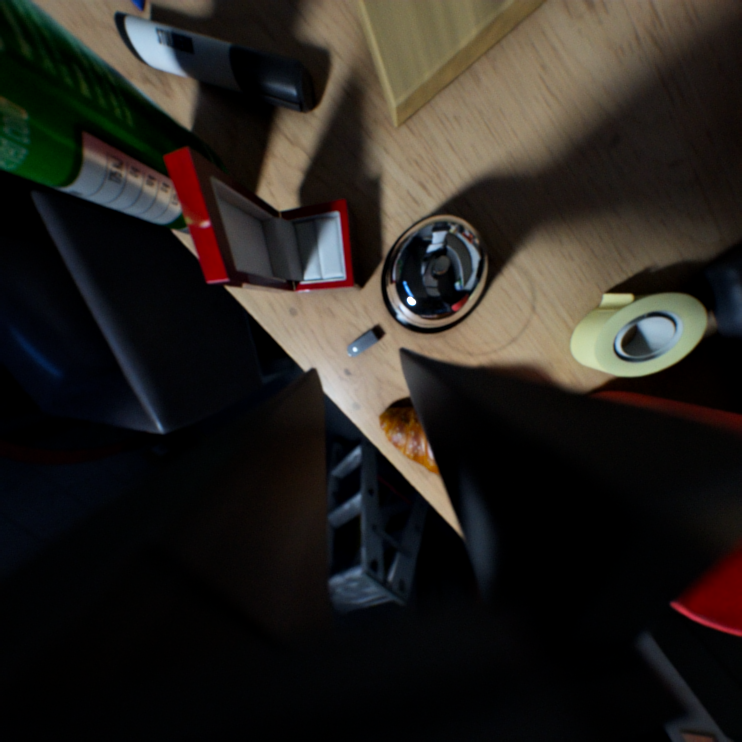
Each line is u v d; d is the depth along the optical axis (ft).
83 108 0.240
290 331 0.587
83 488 4.623
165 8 0.376
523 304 0.438
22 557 3.709
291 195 0.451
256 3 0.349
